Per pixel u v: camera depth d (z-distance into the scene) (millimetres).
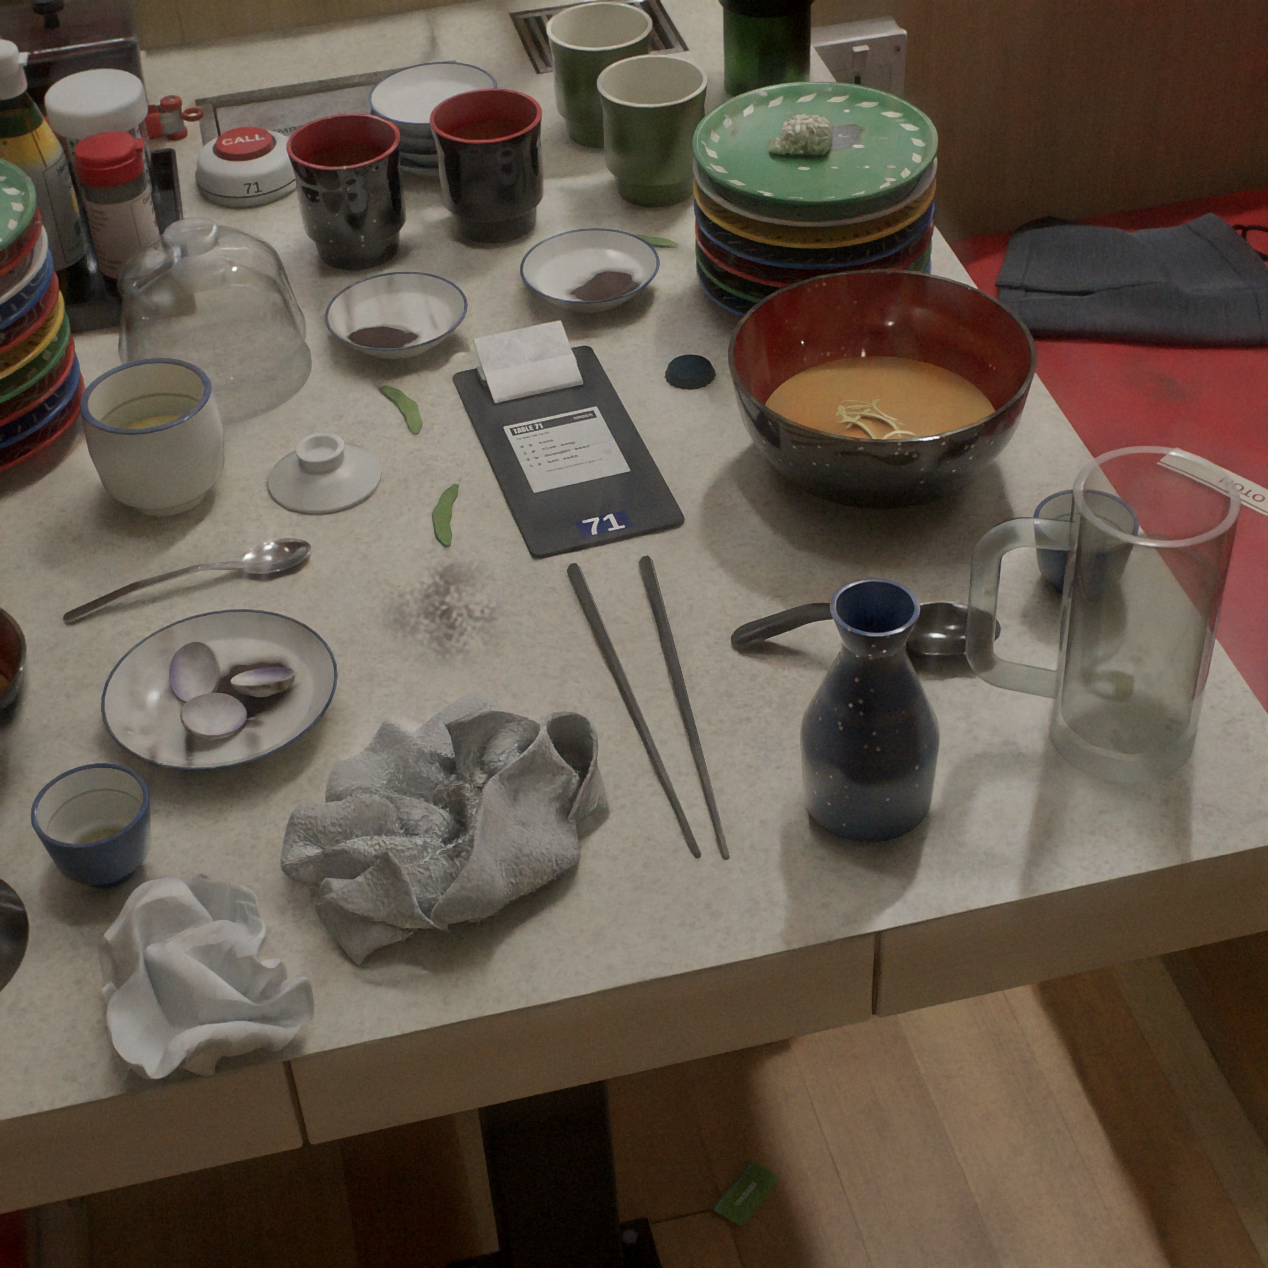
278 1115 955
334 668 1090
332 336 1357
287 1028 925
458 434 1272
